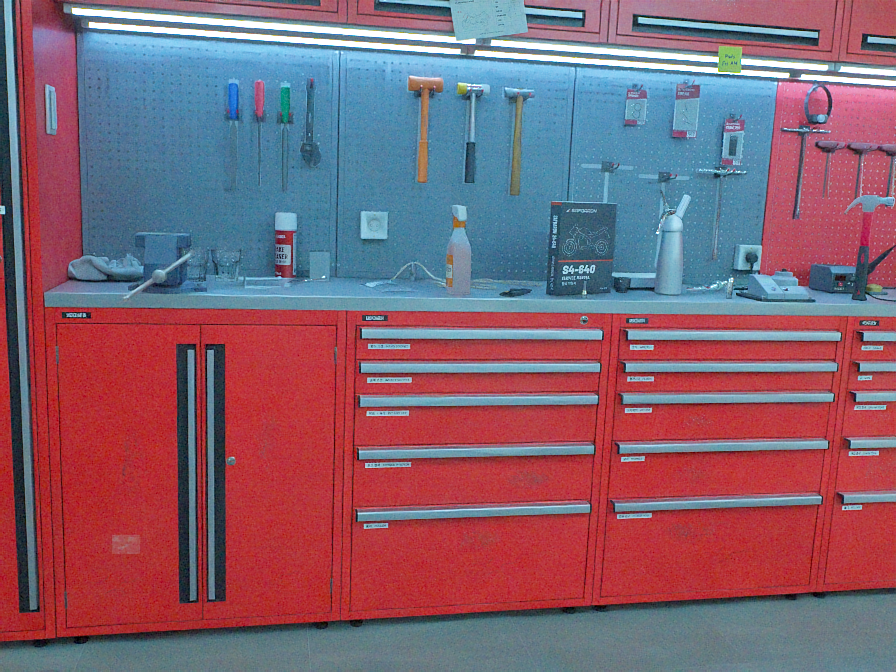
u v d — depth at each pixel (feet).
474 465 8.074
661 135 9.441
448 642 8.016
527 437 8.130
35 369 7.161
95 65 8.223
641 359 8.270
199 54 8.386
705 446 8.403
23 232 6.995
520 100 8.971
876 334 8.565
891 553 9.168
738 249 9.758
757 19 8.512
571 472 8.280
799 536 8.907
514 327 7.926
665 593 8.719
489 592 8.326
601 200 9.433
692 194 9.628
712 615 8.741
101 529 7.498
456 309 7.771
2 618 7.449
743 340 8.400
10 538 7.348
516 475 8.174
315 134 8.726
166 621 7.773
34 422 7.225
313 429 7.715
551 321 7.981
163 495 7.553
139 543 7.584
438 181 9.049
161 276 6.859
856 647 8.227
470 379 7.923
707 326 8.299
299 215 8.831
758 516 8.770
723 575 8.808
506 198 9.222
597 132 9.294
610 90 9.244
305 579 7.939
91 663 7.435
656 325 8.193
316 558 7.926
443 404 7.807
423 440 7.934
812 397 8.543
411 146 8.933
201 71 8.416
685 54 8.514
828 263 10.189
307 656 7.683
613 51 8.369
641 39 8.318
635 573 8.604
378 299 7.617
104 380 7.291
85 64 8.205
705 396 8.312
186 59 8.371
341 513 7.899
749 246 9.742
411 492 7.997
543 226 9.355
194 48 8.368
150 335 7.302
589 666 7.708
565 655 7.874
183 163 8.527
